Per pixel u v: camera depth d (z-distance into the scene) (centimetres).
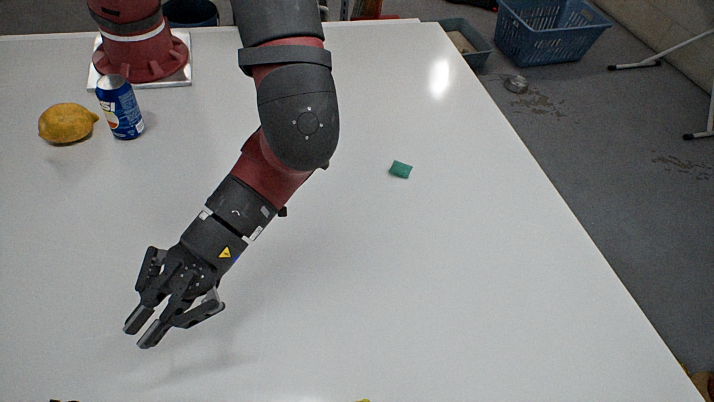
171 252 56.9
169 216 77.9
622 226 188.0
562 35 248.6
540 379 65.1
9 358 60.4
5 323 63.4
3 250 70.8
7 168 81.6
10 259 69.9
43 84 97.7
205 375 61.3
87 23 251.3
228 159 88.1
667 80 267.2
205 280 54.6
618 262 175.5
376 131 97.5
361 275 73.7
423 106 104.8
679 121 240.9
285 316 67.9
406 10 295.0
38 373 59.5
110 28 92.1
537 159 210.7
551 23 284.4
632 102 248.7
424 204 85.0
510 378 64.8
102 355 61.8
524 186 90.6
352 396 61.2
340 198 84.1
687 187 207.4
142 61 98.7
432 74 113.8
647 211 195.0
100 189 80.4
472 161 94.0
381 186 87.0
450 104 106.2
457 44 263.8
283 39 43.9
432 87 110.1
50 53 105.2
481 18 297.1
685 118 243.3
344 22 127.4
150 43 97.4
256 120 96.3
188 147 89.2
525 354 67.3
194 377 61.0
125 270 70.5
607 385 65.4
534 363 66.6
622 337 70.6
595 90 253.2
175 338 64.2
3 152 84.1
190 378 60.8
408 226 81.2
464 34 271.3
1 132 87.3
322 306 69.5
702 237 188.0
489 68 258.3
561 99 244.5
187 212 78.8
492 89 244.8
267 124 45.9
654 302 165.0
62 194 79.0
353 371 63.4
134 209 78.2
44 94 95.7
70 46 107.7
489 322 70.2
